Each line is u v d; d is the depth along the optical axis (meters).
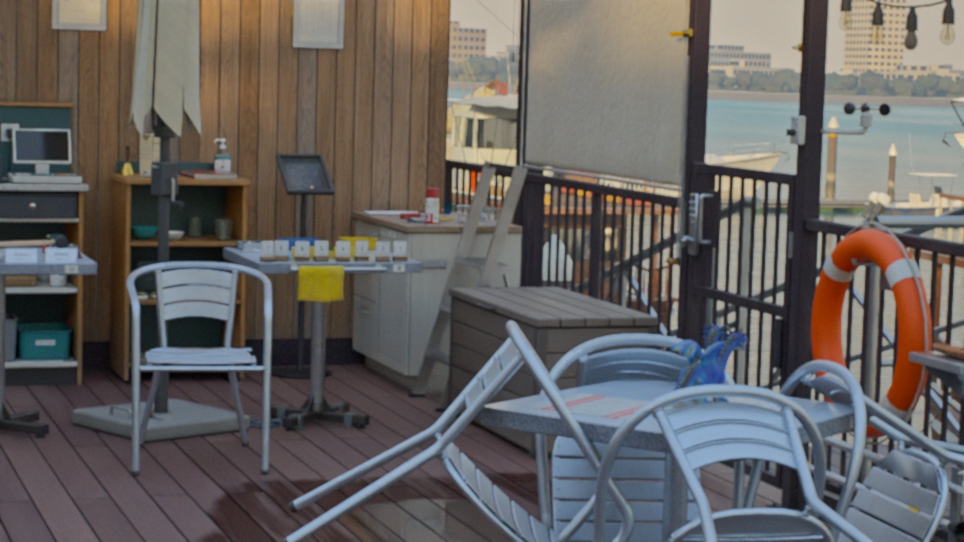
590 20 9.328
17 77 10.100
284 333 10.663
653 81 8.657
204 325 10.436
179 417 8.650
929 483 5.132
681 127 8.273
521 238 10.226
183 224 10.350
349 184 10.696
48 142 9.912
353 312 10.772
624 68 8.952
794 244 7.402
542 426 4.923
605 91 9.155
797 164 7.379
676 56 8.434
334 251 8.744
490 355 8.776
